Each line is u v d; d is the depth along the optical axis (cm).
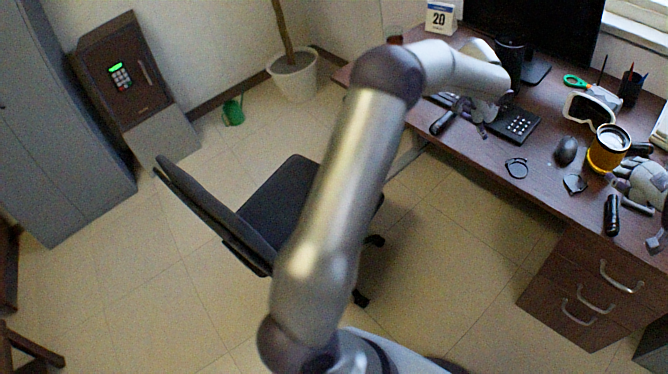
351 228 35.4
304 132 216.4
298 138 212.4
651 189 41.0
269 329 32.9
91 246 148.0
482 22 119.9
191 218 166.4
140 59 163.7
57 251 141.8
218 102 250.9
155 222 164.4
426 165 181.8
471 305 116.1
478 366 94.7
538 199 73.2
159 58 205.3
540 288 91.8
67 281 125.4
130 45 156.6
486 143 90.7
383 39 210.5
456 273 129.2
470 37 139.9
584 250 69.5
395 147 39.5
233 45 243.4
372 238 141.1
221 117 240.6
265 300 126.9
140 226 161.9
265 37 260.4
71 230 152.0
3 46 98.5
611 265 63.6
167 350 103.6
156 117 183.5
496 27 116.0
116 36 148.8
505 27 113.0
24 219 124.6
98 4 161.3
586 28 89.0
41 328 96.1
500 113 97.7
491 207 153.5
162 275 136.2
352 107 39.0
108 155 162.2
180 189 75.7
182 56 217.4
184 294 128.2
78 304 114.9
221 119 238.6
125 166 184.8
